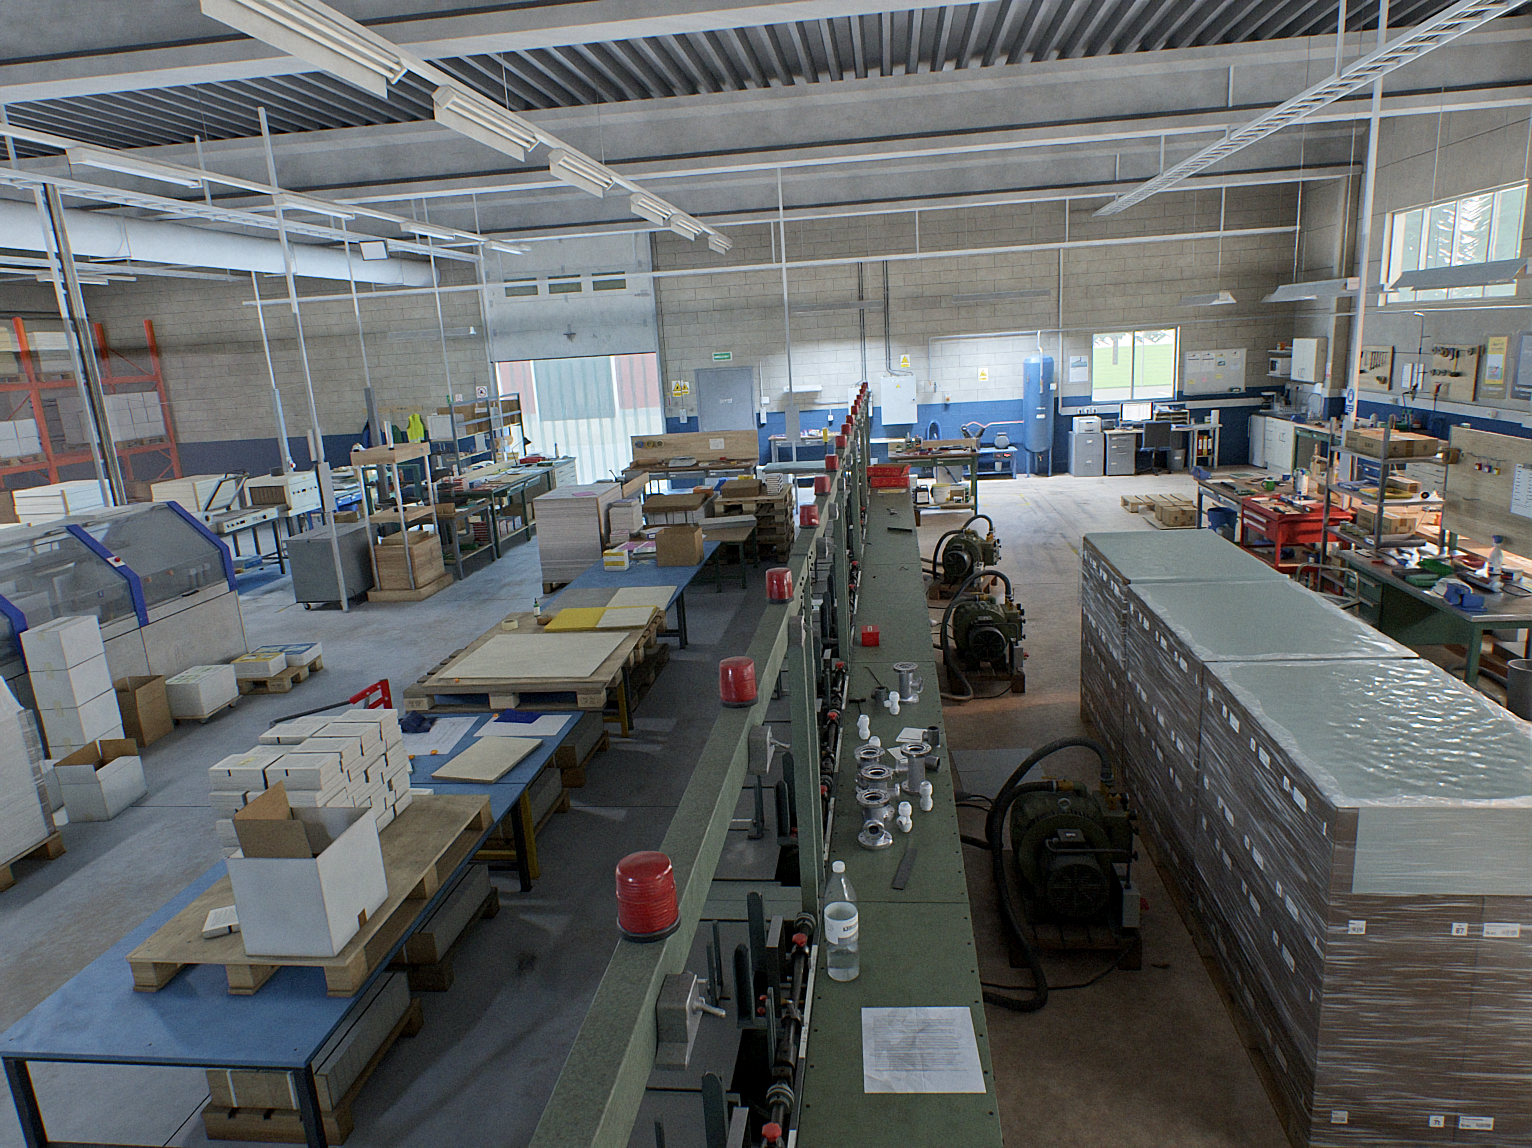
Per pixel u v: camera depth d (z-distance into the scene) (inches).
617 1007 36.43
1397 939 108.23
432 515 445.20
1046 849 160.49
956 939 108.42
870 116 385.55
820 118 387.87
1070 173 554.06
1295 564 323.97
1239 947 139.08
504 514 546.85
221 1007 126.75
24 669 254.65
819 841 119.53
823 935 110.63
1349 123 528.08
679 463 545.67
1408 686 137.11
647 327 675.51
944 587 372.62
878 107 384.43
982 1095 86.24
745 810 141.14
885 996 99.85
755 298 665.55
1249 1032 136.21
